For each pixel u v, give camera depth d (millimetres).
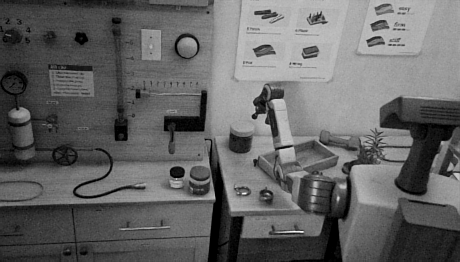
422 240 1039
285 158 1610
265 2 1784
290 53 1909
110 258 1859
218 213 2225
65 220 1721
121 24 1619
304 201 1258
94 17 1594
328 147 2053
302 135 2137
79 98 1740
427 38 1970
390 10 1875
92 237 1782
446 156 1544
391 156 2036
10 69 1647
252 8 1789
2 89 1681
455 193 1201
